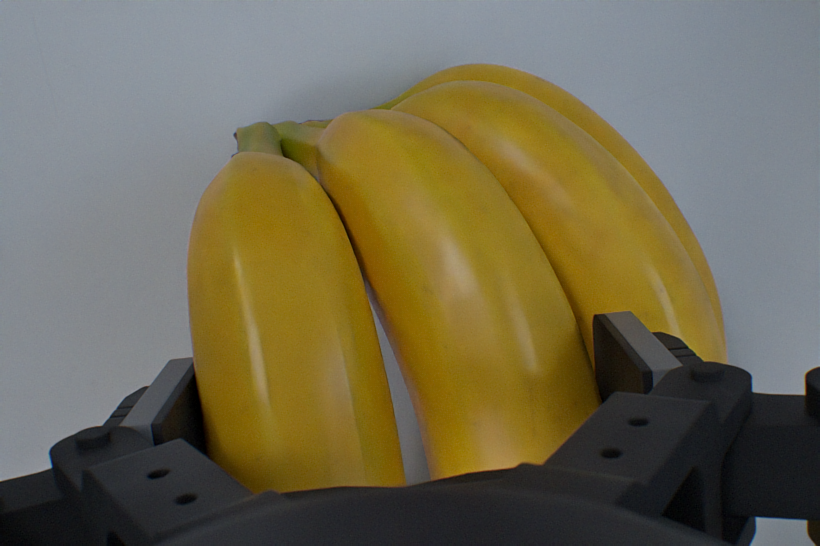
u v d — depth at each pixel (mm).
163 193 226
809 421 126
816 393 125
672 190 258
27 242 220
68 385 226
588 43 248
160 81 224
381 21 234
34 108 218
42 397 225
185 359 171
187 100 225
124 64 221
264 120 230
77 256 223
